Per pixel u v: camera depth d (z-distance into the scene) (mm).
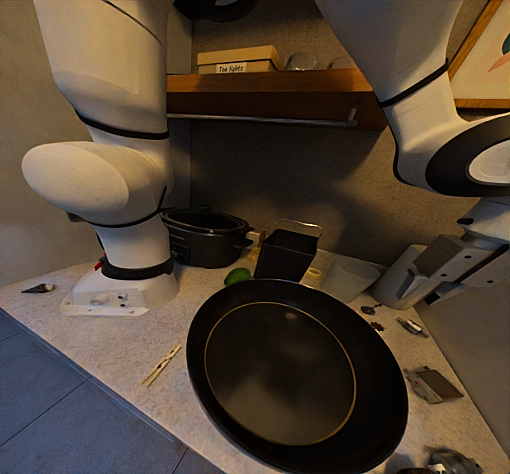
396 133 254
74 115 369
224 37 474
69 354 279
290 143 531
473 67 342
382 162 469
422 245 490
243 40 461
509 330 299
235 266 609
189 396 249
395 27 151
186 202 770
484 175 163
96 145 189
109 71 174
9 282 394
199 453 202
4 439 652
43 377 841
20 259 393
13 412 719
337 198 552
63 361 655
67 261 474
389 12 141
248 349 324
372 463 163
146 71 189
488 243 221
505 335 300
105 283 336
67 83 180
